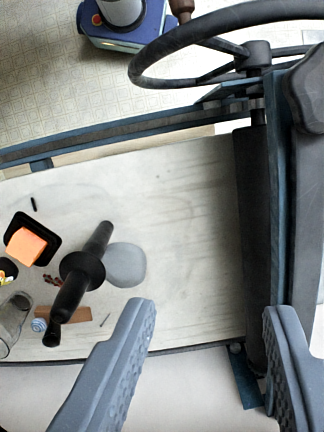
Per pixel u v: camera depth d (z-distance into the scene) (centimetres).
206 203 48.9
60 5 99.9
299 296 31.8
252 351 54.0
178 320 60.1
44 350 63.8
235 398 55.7
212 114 44.9
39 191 47.1
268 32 106.8
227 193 48.2
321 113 19.8
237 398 55.6
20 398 62.9
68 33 105.2
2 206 48.0
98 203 48.3
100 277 33.8
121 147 105.0
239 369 60.3
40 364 69.2
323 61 18.2
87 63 110.8
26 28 102.8
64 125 121.2
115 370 6.5
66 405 5.4
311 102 19.4
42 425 54.4
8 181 46.1
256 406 50.1
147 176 46.6
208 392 58.8
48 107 117.6
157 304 58.0
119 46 94.9
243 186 39.9
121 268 50.8
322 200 26.7
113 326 60.4
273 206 30.3
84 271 32.1
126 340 7.5
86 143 46.9
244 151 37.1
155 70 113.0
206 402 56.3
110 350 7.1
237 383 56.7
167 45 22.1
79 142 46.2
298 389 5.3
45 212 48.7
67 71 111.7
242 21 17.9
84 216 49.3
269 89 24.9
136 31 86.6
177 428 51.3
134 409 57.5
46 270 53.9
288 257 31.3
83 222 49.7
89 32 86.1
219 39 24.6
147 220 49.9
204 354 70.3
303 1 15.8
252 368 56.9
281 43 108.6
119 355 7.0
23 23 101.7
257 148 35.6
